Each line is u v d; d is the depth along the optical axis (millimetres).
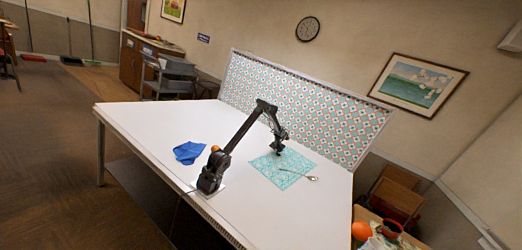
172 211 1295
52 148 1701
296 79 1755
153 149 990
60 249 1073
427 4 1711
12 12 2973
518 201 1131
